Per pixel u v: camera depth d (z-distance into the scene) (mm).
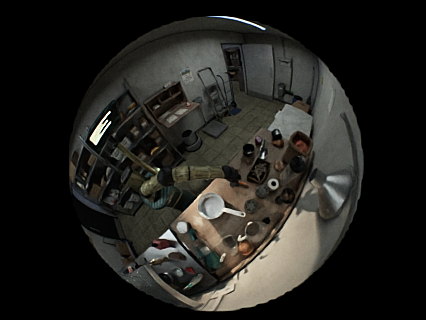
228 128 2421
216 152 2132
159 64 993
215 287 328
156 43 580
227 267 489
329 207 160
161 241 568
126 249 1118
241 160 913
